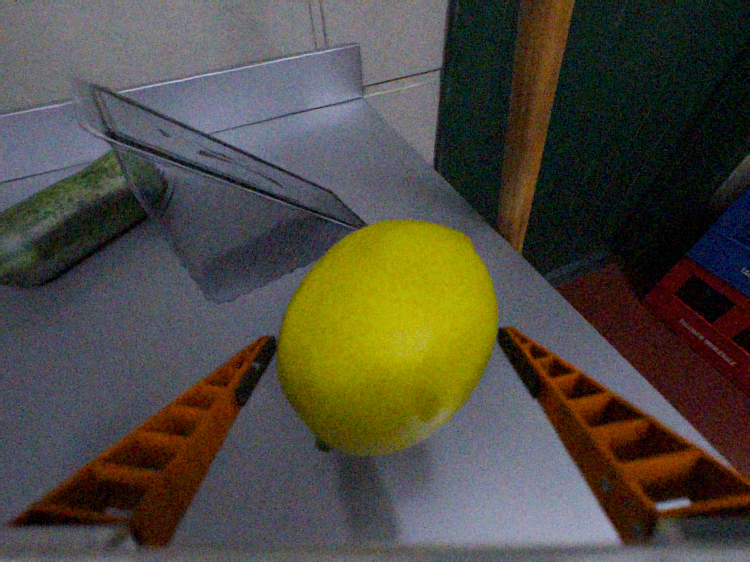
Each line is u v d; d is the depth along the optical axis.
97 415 0.194
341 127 0.397
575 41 0.676
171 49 0.347
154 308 0.241
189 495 0.074
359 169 0.340
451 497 0.161
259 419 0.188
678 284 1.128
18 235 0.234
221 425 0.089
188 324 0.231
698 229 1.292
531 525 0.153
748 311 0.975
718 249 0.988
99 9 0.308
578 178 1.009
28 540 0.054
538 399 0.096
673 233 1.245
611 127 0.906
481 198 0.896
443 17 0.429
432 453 0.173
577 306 1.288
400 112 0.497
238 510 0.162
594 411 0.084
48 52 0.314
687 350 1.154
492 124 0.739
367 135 0.382
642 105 0.894
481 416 0.184
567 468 0.166
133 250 0.281
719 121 1.000
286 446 0.179
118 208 0.273
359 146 0.368
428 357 0.099
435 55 0.459
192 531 0.158
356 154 0.358
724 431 0.991
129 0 0.311
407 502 0.161
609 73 0.770
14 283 0.241
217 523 0.159
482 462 0.170
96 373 0.211
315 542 0.153
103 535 0.054
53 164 0.362
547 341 0.210
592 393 0.090
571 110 0.804
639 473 0.065
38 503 0.063
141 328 0.231
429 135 0.545
